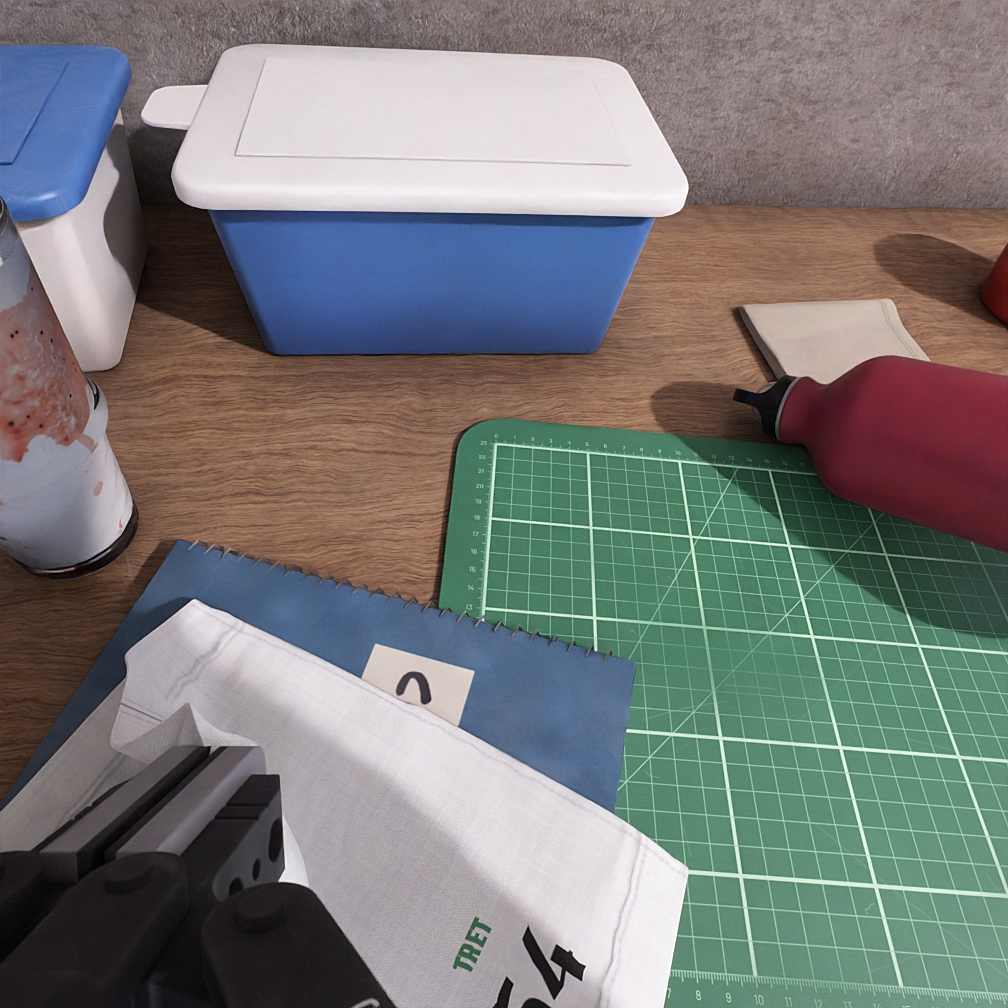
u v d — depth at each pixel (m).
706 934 0.224
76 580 0.293
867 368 0.309
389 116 0.336
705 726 0.269
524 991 0.199
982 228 0.549
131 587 0.292
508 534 0.320
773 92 0.477
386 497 0.333
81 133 0.308
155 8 0.394
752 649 0.292
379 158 0.310
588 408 0.382
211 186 0.287
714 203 0.541
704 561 0.319
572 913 0.213
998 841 0.249
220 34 0.409
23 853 0.081
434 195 0.299
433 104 0.349
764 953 0.222
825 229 0.528
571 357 0.408
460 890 0.216
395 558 0.311
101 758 0.236
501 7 0.416
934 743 0.271
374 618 0.278
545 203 0.306
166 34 0.405
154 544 0.307
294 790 0.232
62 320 0.337
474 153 0.317
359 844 0.223
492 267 0.346
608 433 0.367
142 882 0.074
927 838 0.248
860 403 0.302
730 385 0.403
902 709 0.279
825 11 0.439
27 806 0.225
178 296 0.420
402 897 0.214
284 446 0.349
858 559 0.326
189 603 0.268
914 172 0.540
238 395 0.369
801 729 0.271
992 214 0.566
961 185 0.554
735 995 0.214
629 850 0.228
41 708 0.258
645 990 0.207
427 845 0.224
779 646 0.294
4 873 0.077
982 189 0.559
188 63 0.419
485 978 0.201
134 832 0.088
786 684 0.283
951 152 0.530
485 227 0.326
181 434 0.349
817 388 0.337
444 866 0.220
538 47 0.436
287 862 0.135
